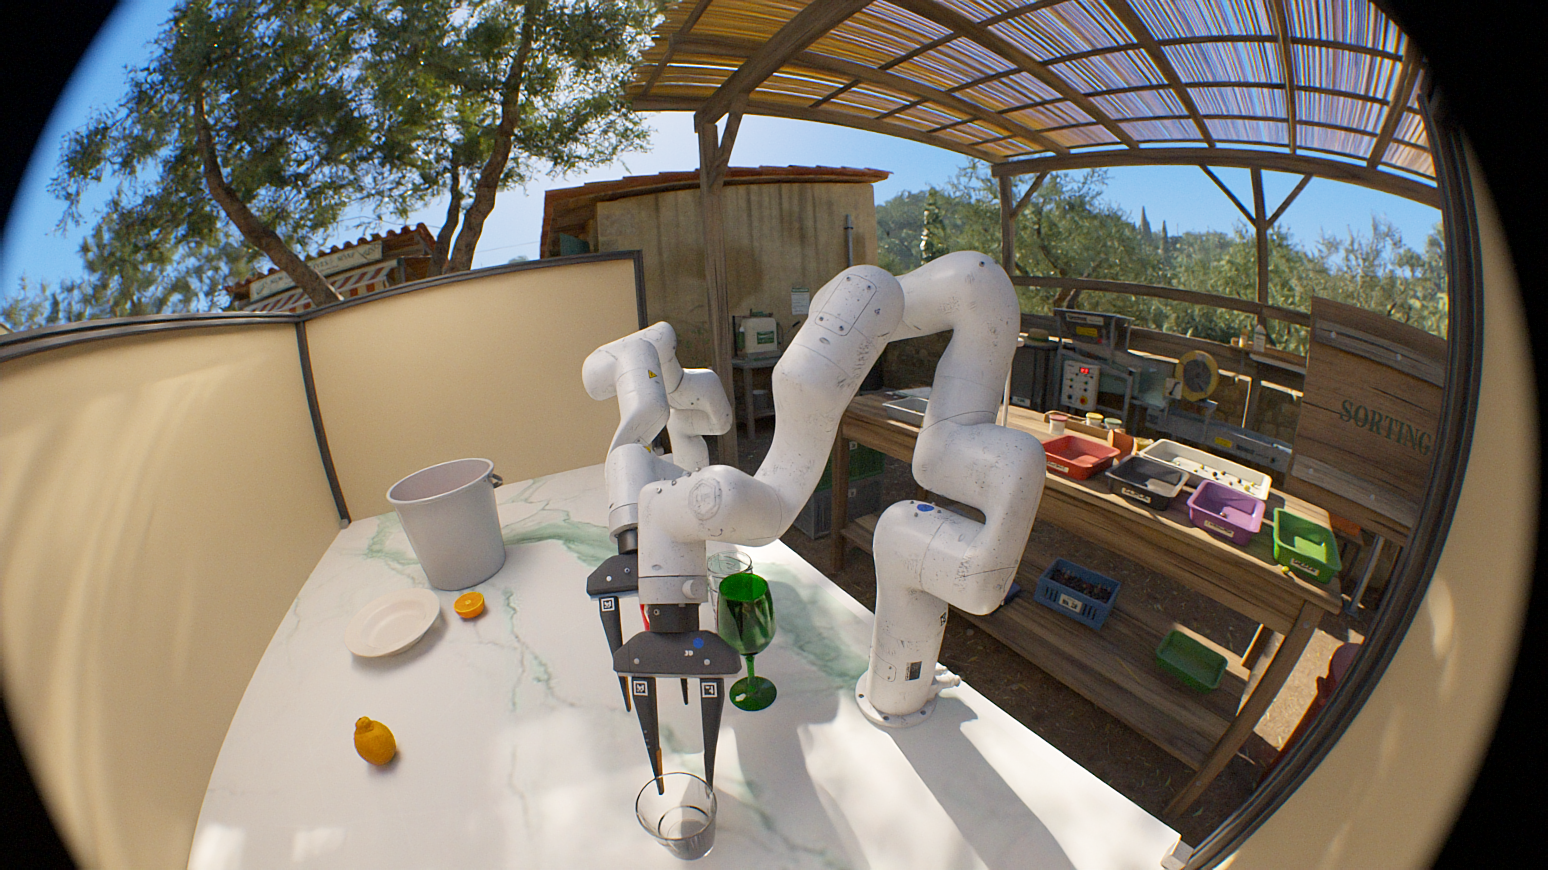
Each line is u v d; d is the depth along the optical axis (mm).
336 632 693
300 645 626
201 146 664
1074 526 1065
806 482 509
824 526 2691
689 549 461
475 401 1388
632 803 453
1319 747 112
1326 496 345
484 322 1328
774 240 4610
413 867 299
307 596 798
